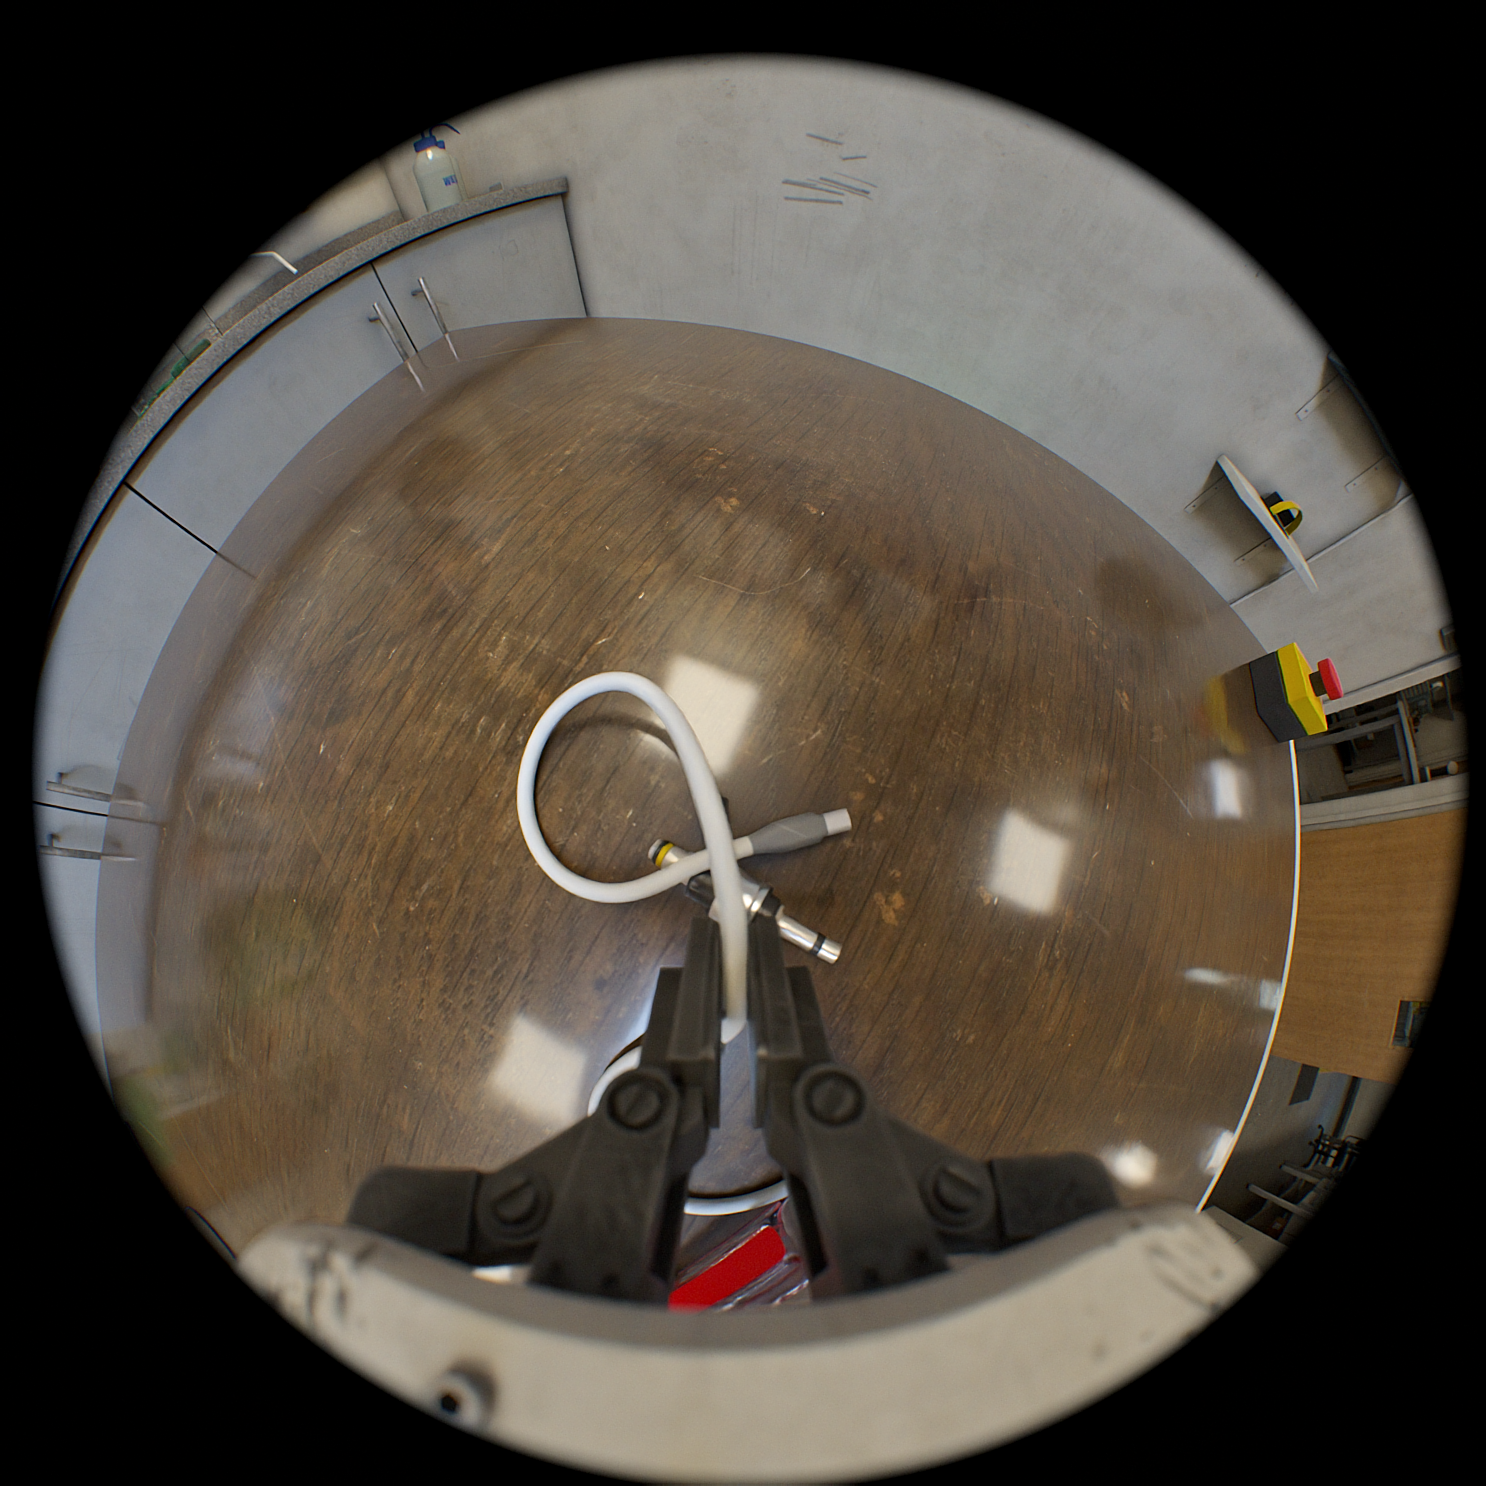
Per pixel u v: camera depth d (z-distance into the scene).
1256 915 0.141
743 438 0.183
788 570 0.161
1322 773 1.191
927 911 0.132
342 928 0.112
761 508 0.169
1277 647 0.435
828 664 0.151
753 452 0.180
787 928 0.111
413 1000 0.109
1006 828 0.142
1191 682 0.176
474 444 0.177
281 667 0.134
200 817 0.108
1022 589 0.172
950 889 0.135
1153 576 0.197
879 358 0.477
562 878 0.117
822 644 0.153
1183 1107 0.110
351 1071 0.096
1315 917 0.563
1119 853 0.143
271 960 0.101
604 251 0.352
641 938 0.124
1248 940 0.137
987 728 0.151
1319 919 0.542
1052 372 0.354
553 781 0.134
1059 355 0.321
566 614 0.149
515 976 0.117
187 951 0.087
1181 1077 0.115
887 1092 0.116
